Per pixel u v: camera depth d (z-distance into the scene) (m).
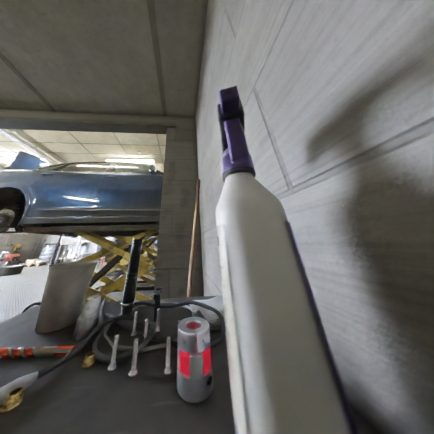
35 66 1.114
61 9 0.849
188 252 0.989
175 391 0.125
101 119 1.490
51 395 0.124
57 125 1.448
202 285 0.910
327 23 0.136
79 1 0.823
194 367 0.124
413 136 0.085
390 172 0.094
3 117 1.369
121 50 1.036
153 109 1.500
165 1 0.831
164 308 0.283
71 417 0.108
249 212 0.087
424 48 0.081
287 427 0.052
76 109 1.477
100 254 1.917
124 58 1.081
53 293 0.230
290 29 0.183
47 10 0.851
